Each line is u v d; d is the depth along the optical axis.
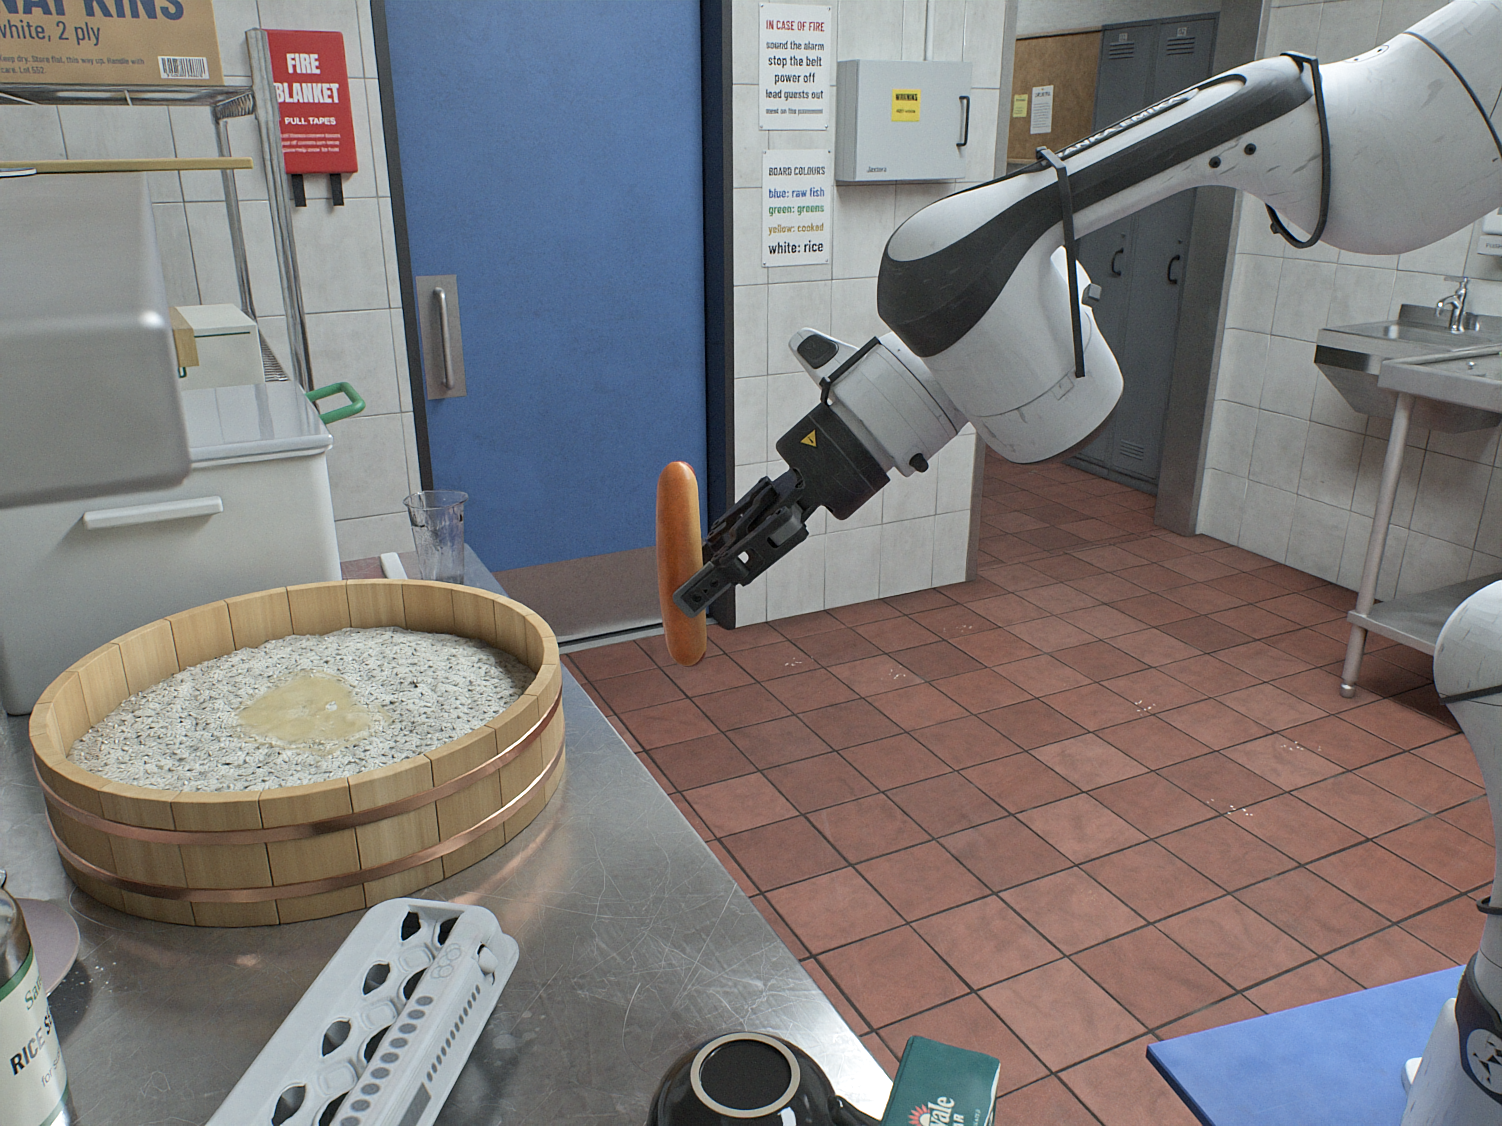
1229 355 4.017
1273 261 3.798
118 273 0.219
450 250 2.856
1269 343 3.864
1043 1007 1.957
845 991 1.996
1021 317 0.653
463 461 3.040
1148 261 4.520
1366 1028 0.871
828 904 2.219
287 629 1.159
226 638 1.125
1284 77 0.600
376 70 2.551
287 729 0.961
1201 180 0.620
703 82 3.002
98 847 0.825
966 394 0.695
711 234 3.103
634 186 3.012
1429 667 3.192
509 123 2.824
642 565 3.378
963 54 3.189
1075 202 0.626
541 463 3.139
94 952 0.797
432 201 2.801
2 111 2.278
